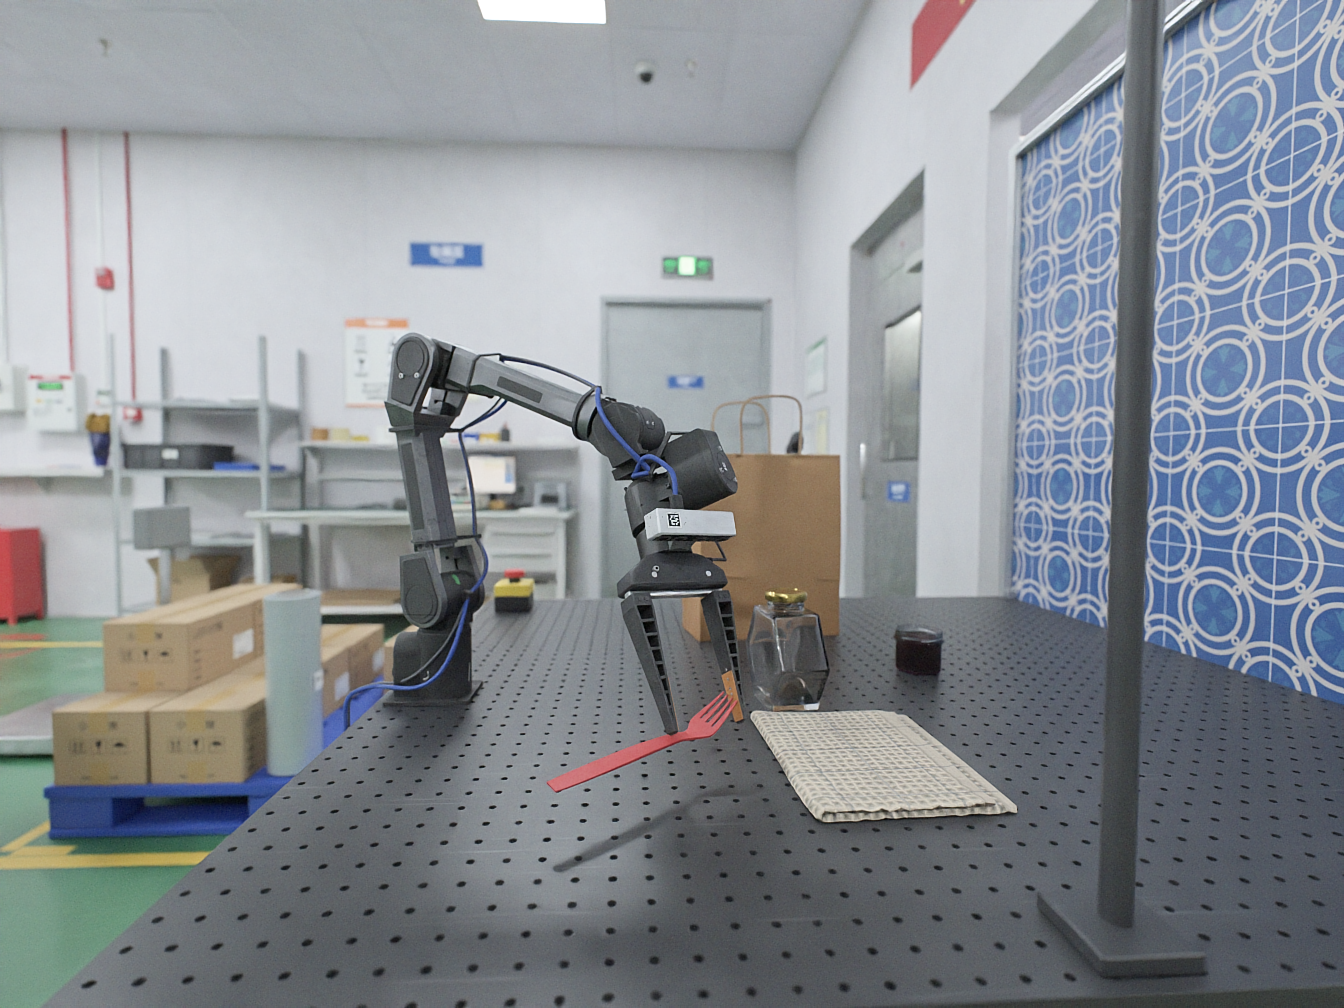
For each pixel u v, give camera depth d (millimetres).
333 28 3286
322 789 570
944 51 2325
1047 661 972
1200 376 992
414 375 761
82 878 1571
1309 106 833
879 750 630
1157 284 1073
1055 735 695
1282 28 868
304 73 3658
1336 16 802
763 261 4548
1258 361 900
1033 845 489
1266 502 889
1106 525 1186
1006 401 1468
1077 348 1264
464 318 4464
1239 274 929
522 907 416
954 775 578
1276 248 876
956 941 388
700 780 590
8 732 2245
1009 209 1458
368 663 2577
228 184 4354
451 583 788
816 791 546
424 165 4410
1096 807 545
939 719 740
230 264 4375
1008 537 1479
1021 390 1444
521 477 4480
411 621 778
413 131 4274
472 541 4528
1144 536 372
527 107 3988
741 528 1088
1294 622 851
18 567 4180
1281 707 783
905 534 2898
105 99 3922
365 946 381
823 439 3814
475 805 544
